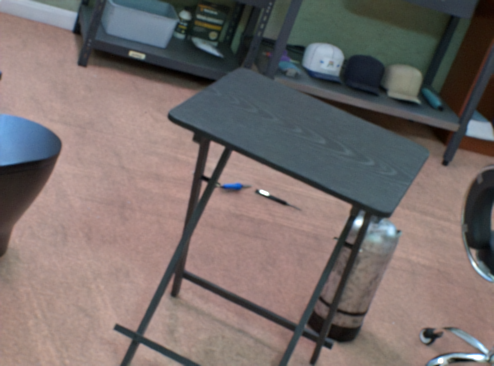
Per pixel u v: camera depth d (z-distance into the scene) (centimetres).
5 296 326.5
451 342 391.5
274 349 349.0
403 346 377.7
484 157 588.0
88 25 523.1
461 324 406.5
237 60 568.3
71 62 514.2
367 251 352.4
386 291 410.4
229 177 456.2
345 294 358.8
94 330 325.8
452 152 551.8
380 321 388.2
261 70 525.6
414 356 374.0
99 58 531.0
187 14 547.2
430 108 554.9
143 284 358.2
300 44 579.1
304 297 385.7
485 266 341.9
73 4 550.2
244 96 312.9
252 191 451.2
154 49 523.4
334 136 307.8
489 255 344.3
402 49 589.9
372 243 351.3
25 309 323.9
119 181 419.5
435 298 418.6
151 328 336.7
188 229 314.3
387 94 552.2
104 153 437.3
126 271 362.0
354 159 296.9
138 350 324.1
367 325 382.6
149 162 443.6
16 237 358.4
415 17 583.0
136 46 518.8
